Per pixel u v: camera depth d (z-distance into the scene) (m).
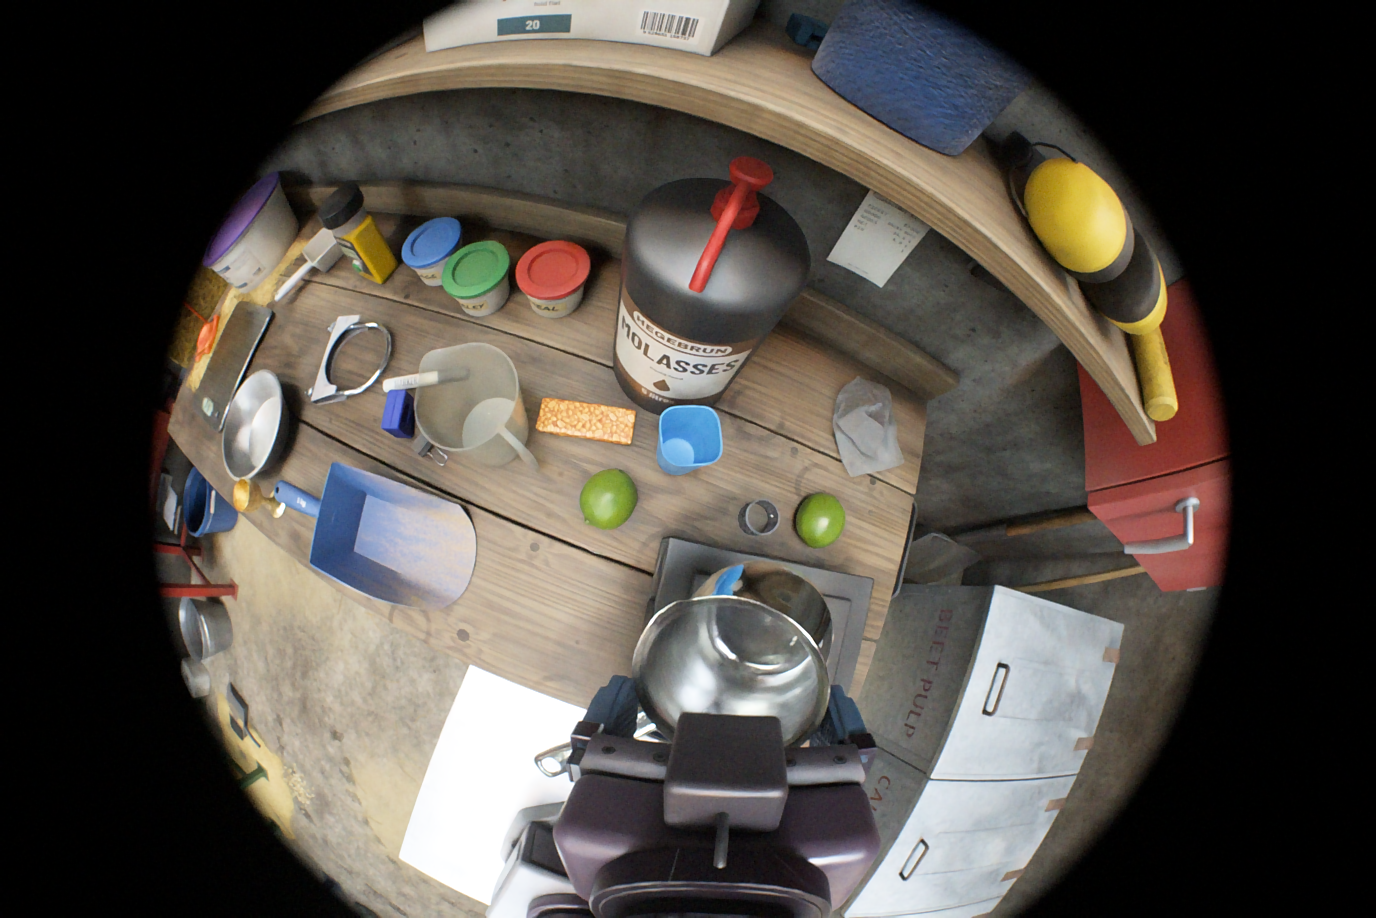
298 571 1.081
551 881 0.320
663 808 0.099
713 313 0.299
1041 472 0.704
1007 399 0.563
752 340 0.356
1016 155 0.153
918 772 0.709
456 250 0.470
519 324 0.529
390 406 0.433
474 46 0.114
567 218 0.500
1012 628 0.712
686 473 0.543
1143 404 0.181
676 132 0.343
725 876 0.067
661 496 0.533
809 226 0.430
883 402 0.568
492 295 0.483
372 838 0.913
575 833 0.086
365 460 0.460
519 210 0.495
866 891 0.575
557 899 0.303
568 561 0.499
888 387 0.629
